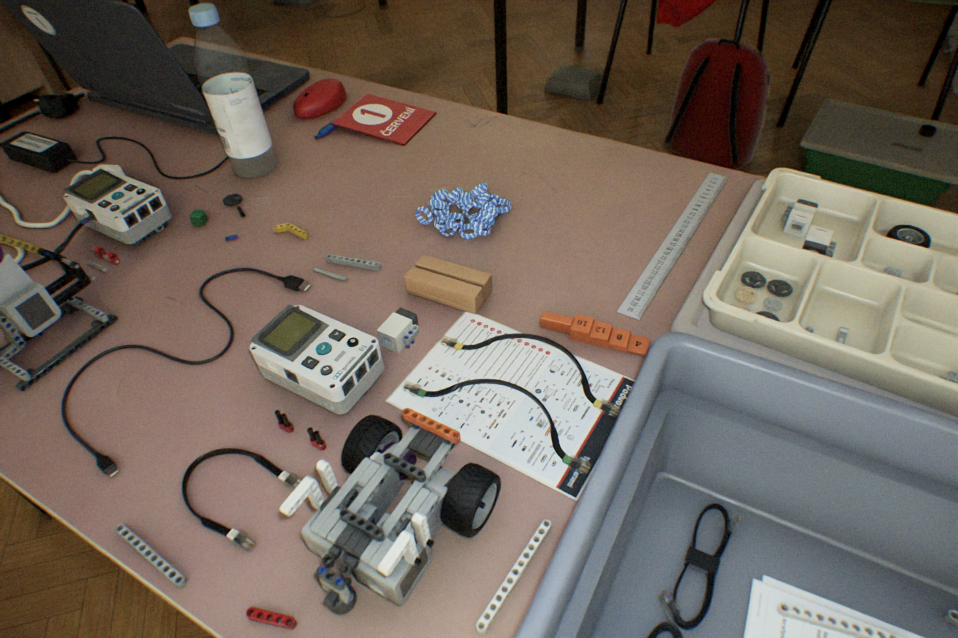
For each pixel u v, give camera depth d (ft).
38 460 1.973
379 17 10.578
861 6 9.963
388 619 1.594
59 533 4.365
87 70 3.390
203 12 2.531
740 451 1.627
